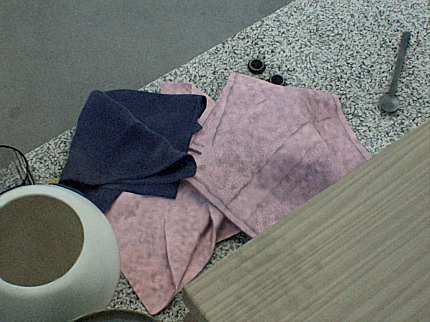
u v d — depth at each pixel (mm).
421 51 1047
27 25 2151
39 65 2092
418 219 395
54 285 708
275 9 2220
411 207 398
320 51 1039
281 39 1045
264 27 1053
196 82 1006
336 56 1036
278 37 1046
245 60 1026
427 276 381
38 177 931
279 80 1005
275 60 1028
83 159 924
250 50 1034
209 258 884
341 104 1001
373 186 402
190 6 2210
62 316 724
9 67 2084
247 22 2194
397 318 370
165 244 886
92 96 976
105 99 964
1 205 742
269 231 388
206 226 895
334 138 971
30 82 2065
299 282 376
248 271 377
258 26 1053
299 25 1057
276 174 912
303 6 1073
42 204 824
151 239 887
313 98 965
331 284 376
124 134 944
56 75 2079
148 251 883
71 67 2094
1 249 829
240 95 967
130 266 880
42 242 850
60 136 959
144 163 926
